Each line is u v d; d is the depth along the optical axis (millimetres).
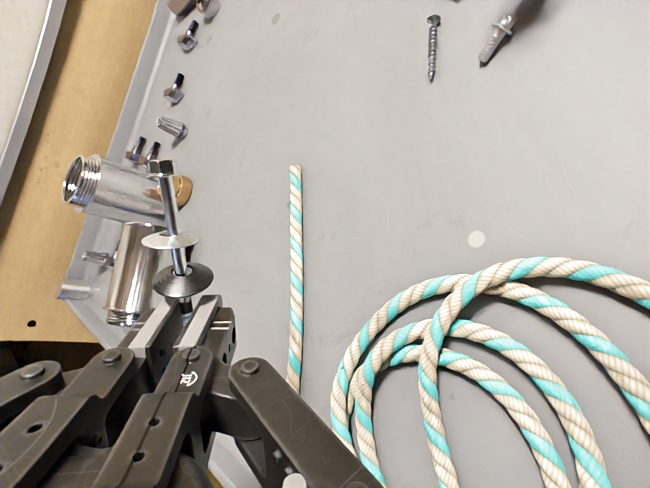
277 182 322
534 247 189
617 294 166
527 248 191
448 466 186
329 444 95
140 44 549
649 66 178
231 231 347
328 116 300
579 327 164
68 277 512
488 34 230
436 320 193
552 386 165
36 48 471
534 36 213
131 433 92
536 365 171
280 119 337
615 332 163
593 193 179
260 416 103
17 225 497
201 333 140
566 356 172
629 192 171
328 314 258
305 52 336
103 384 114
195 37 479
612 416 159
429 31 250
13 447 90
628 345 160
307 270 279
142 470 83
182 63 486
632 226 168
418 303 220
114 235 501
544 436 165
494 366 189
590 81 190
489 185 210
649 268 161
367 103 278
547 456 162
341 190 275
